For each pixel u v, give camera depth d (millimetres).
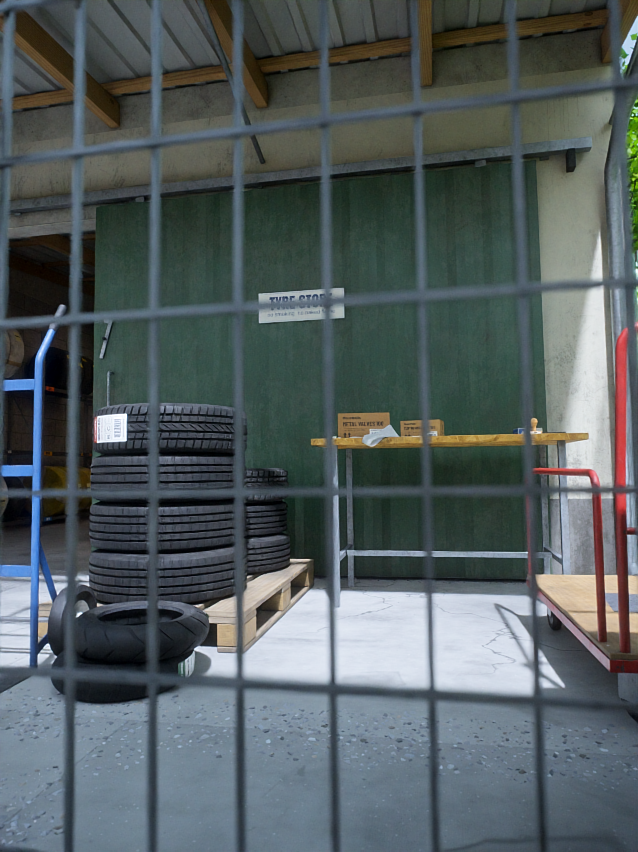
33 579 1880
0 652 2090
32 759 1306
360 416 3004
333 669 304
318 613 2605
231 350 3609
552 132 3411
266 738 1398
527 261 3307
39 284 7868
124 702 1626
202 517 2230
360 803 1120
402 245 3457
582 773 1216
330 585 307
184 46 3501
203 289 3675
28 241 6954
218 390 3607
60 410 8249
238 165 332
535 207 3314
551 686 1702
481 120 3494
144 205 3791
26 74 3726
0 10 366
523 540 3224
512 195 3354
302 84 3725
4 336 358
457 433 3321
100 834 1032
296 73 3737
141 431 2169
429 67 3380
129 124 3942
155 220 340
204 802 1130
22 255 7551
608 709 275
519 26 3315
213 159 3809
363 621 2458
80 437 8699
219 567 2218
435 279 3403
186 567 2149
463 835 1017
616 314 3197
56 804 1127
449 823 1052
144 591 2108
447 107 308
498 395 3287
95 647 1629
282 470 2977
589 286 288
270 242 3614
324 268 319
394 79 3612
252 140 3550
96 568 2204
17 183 4080
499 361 3298
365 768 1251
